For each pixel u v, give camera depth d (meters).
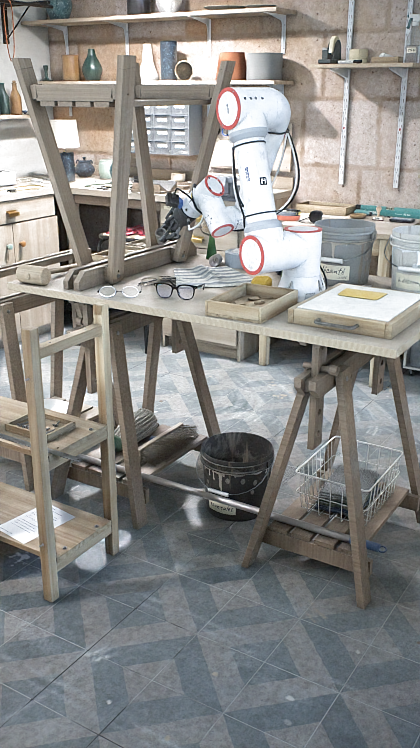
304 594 2.396
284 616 2.296
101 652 2.148
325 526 2.768
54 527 2.498
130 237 4.449
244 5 4.432
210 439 2.896
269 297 2.389
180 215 2.642
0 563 2.550
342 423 2.257
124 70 2.225
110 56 5.008
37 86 2.429
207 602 2.358
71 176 4.935
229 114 2.250
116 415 3.429
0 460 3.256
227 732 1.882
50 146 2.517
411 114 4.120
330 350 4.628
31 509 2.606
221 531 2.736
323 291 2.343
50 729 1.890
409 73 4.065
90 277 2.543
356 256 2.531
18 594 2.394
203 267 2.760
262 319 2.168
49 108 5.348
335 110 4.332
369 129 4.260
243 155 2.263
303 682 2.041
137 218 5.273
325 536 2.456
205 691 2.010
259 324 2.162
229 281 2.605
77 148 5.371
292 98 4.446
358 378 4.181
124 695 1.996
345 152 4.366
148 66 4.705
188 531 2.736
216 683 2.037
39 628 2.244
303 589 2.420
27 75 2.440
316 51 4.291
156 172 5.056
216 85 2.688
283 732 1.882
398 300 2.232
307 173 4.529
